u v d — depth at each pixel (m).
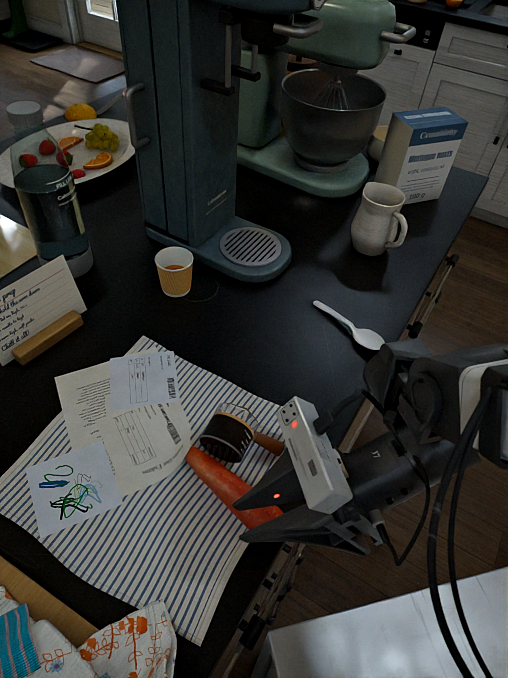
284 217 0.983
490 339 2.074
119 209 0.966
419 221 1.003
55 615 0.466
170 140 0.728
